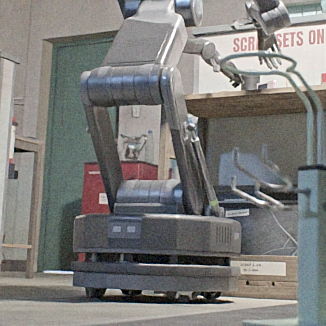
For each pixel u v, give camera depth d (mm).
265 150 1340
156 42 2260
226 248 2216
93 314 1599
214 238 2179
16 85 6611
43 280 4020
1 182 3797
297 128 3090
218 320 1515
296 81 3130
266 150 1340
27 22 6799
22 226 6449
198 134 3236
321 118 1501
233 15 5947
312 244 1442
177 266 2103
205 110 3099
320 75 3090
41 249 6514
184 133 2206
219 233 2198
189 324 1394
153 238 2113
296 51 3155
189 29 6096
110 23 6445
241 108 3036
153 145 6041
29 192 6484
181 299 2140
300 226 1470
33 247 4342
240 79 2967
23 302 1953
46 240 6533
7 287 2910
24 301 2000
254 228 2866
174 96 2135
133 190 2336
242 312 1793
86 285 2177
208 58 2855
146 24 2353
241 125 3201
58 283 3597
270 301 2452
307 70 3118
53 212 6556
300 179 1488
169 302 2187
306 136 3067
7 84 3879
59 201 6550
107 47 6632
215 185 3201
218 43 3322
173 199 2281
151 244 2110
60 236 6478
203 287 2137
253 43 3247
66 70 6780
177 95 2157
